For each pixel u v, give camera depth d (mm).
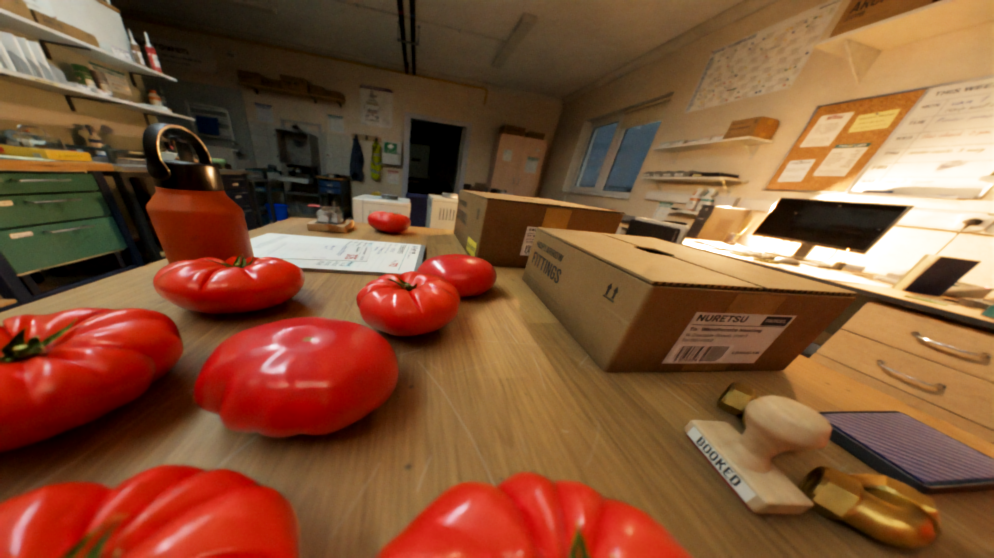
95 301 265
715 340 245
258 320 265
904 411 244
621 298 234
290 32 3464
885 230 1306
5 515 75
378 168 4653
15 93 1504
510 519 87
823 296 235
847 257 1567
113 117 1992
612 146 3671
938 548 139
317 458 147
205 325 248
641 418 201
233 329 247
